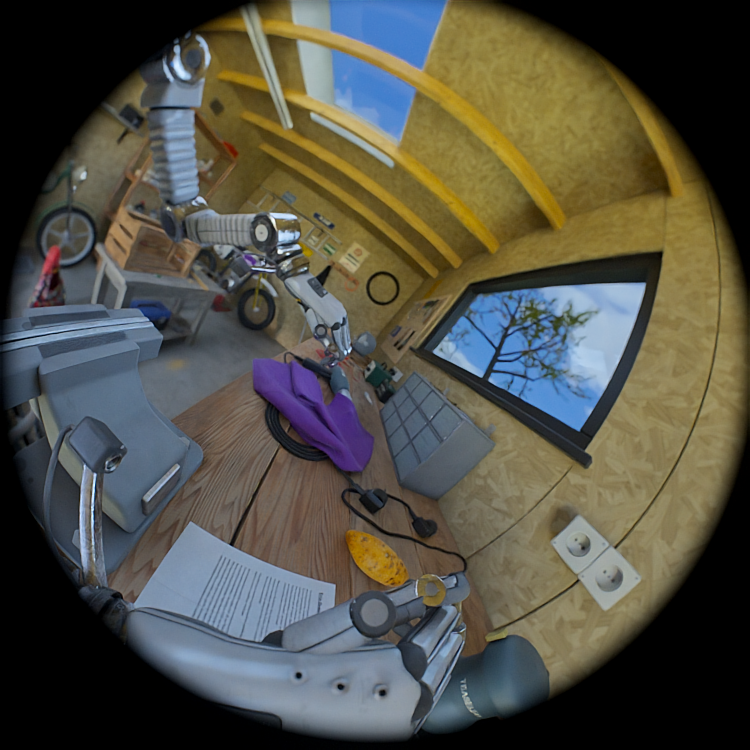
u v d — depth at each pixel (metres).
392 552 0.184
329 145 1.223
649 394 0.163
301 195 2.350
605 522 0.134
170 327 1.035
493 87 0.292
